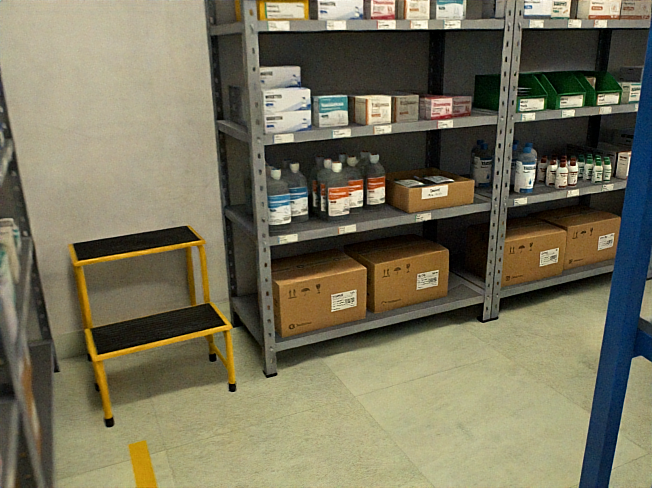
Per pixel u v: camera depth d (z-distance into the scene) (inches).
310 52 85.56
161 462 62.27
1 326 37.83
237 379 77.56
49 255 78.87
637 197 37.66
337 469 60.68
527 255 92.59
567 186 92.48
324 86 88.04
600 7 83.30
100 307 83.89
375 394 73.52
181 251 86.44
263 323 75.05
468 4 94.05
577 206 107.80
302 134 69.68
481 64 98.50
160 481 59.52
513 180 90.91
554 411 69.20
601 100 88.95
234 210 83.92
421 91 88.01
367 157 81.83
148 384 76.84
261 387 75.61
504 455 62.08
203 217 86.29
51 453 56.80
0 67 70.06
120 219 81.38
